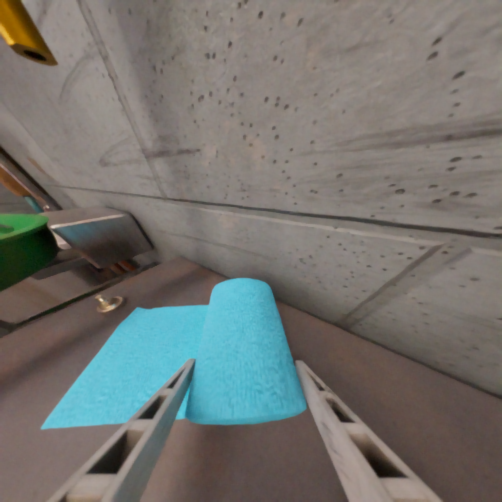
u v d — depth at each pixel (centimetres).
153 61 6.9
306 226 7.9
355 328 10.8
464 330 6.8
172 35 5.9
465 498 5.3
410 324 8.1
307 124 5.4
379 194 5.5
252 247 11.5
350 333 10.9
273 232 9.4
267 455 6.1
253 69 5.2
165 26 5.8
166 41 6.1
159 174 12.3
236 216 10.3
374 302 8.5
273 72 5.0
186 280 16.7
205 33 5.3
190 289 15.4
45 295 36.6
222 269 17.1
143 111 9.1
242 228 10.8
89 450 6.3
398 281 7.0
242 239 11.6
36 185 70.9
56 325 11.7
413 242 5.8
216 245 14.4
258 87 5.5
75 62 9.6
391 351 9.8
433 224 5.2
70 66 10.1
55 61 5.4
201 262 19.3
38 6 8.5
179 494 5.4
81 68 9.7
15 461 6.1
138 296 14.5
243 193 8.8
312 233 8.0
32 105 17.7
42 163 35.9
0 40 12.8
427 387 8.1
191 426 6.9
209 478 5.7
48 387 8.2
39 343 10.4
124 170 15.2
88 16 7.3
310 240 8.3
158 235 22.0
